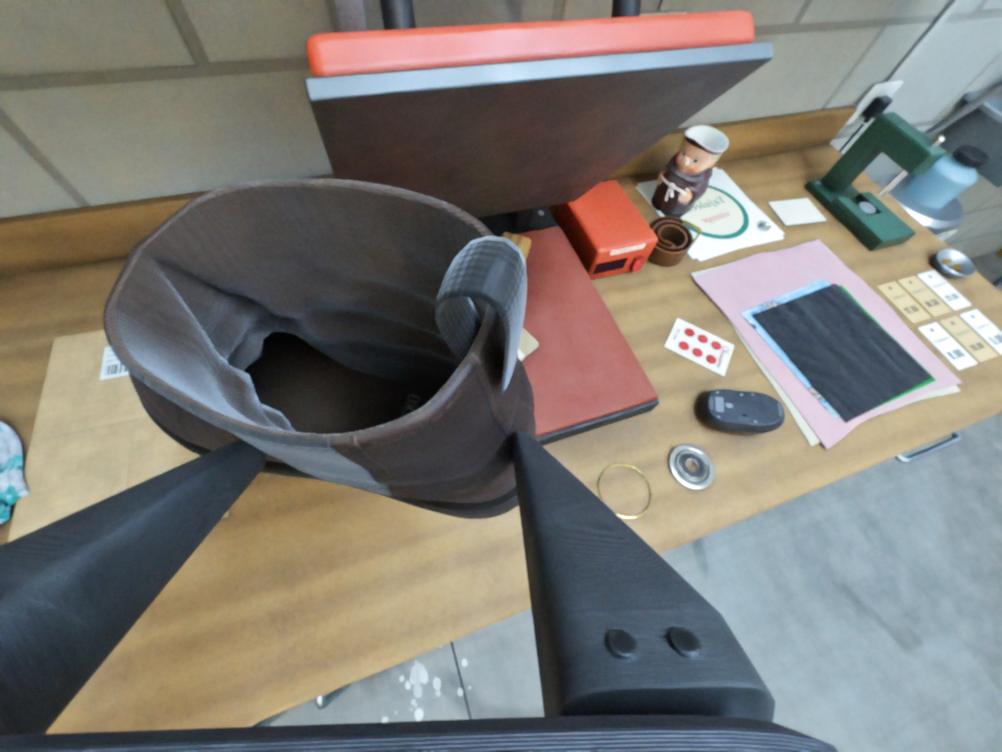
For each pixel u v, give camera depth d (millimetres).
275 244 138
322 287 161
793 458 548
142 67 455
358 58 225
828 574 1344
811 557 1366
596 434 540
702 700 55
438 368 219
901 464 1564
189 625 404
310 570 436
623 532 86
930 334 678
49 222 538
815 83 798
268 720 523
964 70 909
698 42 279
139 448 477
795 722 1144
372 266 145
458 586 440
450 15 509
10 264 567
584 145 376
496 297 66
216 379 139
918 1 717
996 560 1416
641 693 55
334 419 254
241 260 136
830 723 1150
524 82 247
